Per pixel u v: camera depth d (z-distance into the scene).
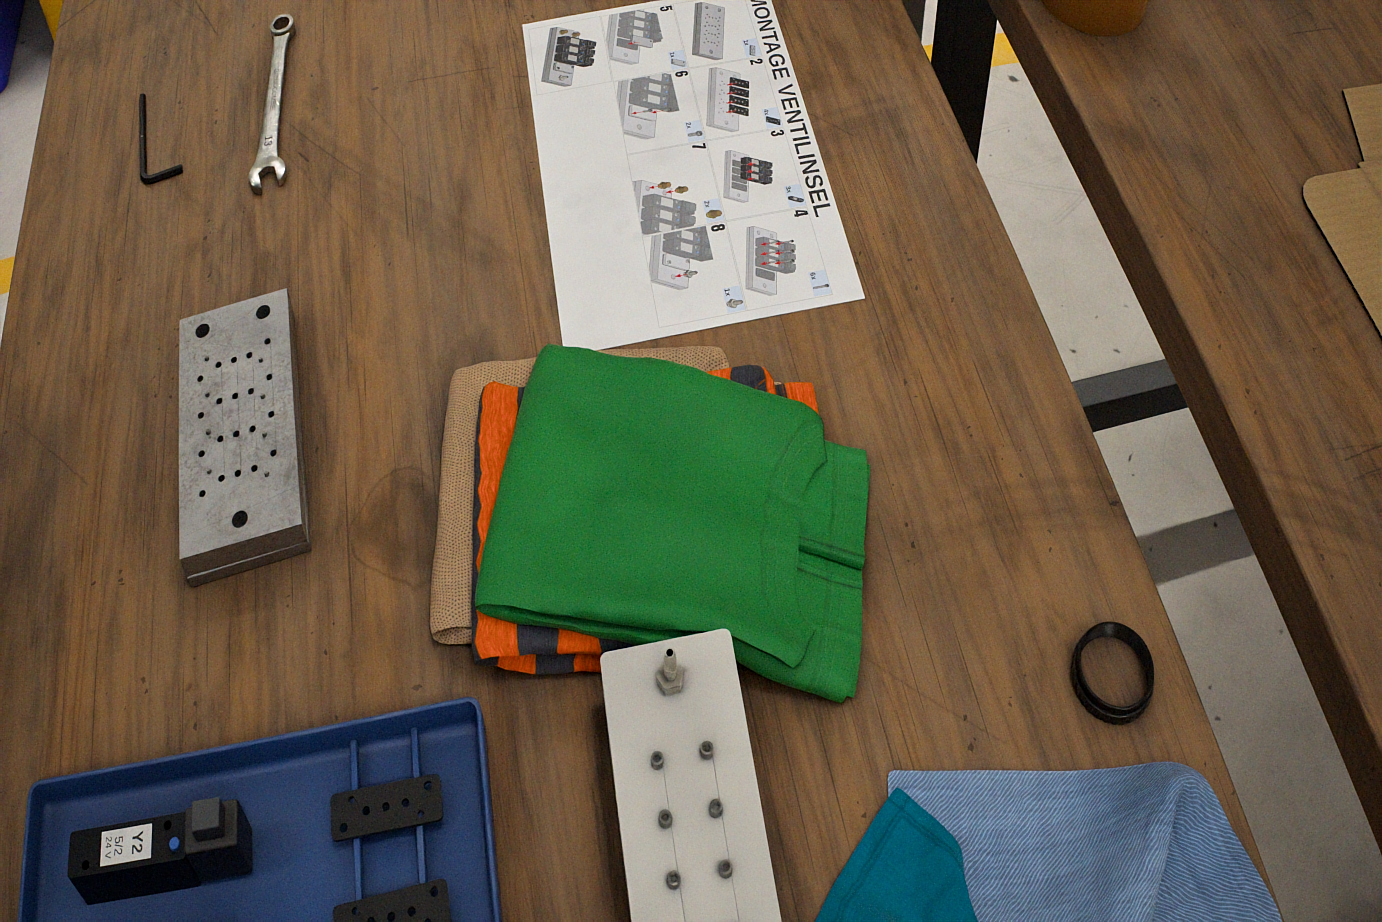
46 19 2.460
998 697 0.697
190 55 1.017
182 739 0.693
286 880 0.645
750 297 0.854
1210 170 0.917
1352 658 0.700
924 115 0.949
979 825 0.657
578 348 0.780
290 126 0.962
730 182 0.913
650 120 0.950
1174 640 0.712
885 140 0.934
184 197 0.925
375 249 0.888
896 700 0.698
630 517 0.718
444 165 0.931
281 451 0.768
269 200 0.919
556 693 0.706
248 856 0.641
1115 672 0.703
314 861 0.651
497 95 0.971
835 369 0.821
